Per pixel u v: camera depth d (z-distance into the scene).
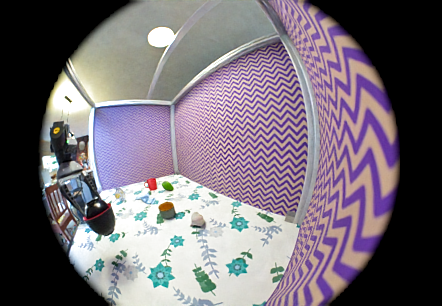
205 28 0.515
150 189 0.664
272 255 0.187
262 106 0.362
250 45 0.262
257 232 0.299
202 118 0.653
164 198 0.570
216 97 0.531
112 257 0.094
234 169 0.528
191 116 0.749
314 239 0.087
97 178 0.462
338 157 0.080
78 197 0.131
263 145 0.395
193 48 0.871
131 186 0.710
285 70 0.244
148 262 0.150
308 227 0.157
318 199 0.155
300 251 0.121
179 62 1.137
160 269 0.141
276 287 0.080
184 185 0.788
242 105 0.428
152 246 0.218
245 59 0.342
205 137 0.659
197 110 0.681
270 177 0.392
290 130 0.304
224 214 0.430
